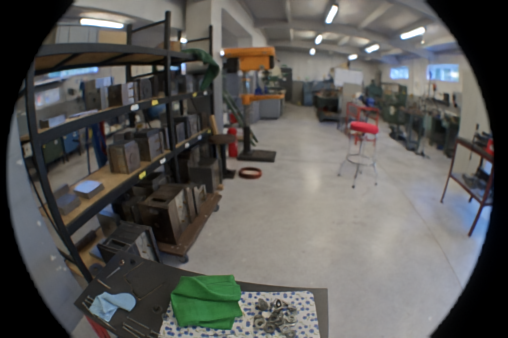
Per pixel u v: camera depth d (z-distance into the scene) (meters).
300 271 1.344
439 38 2.833
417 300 0.898
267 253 1.529
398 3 1.878
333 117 6.375
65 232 0.785
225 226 1.844
